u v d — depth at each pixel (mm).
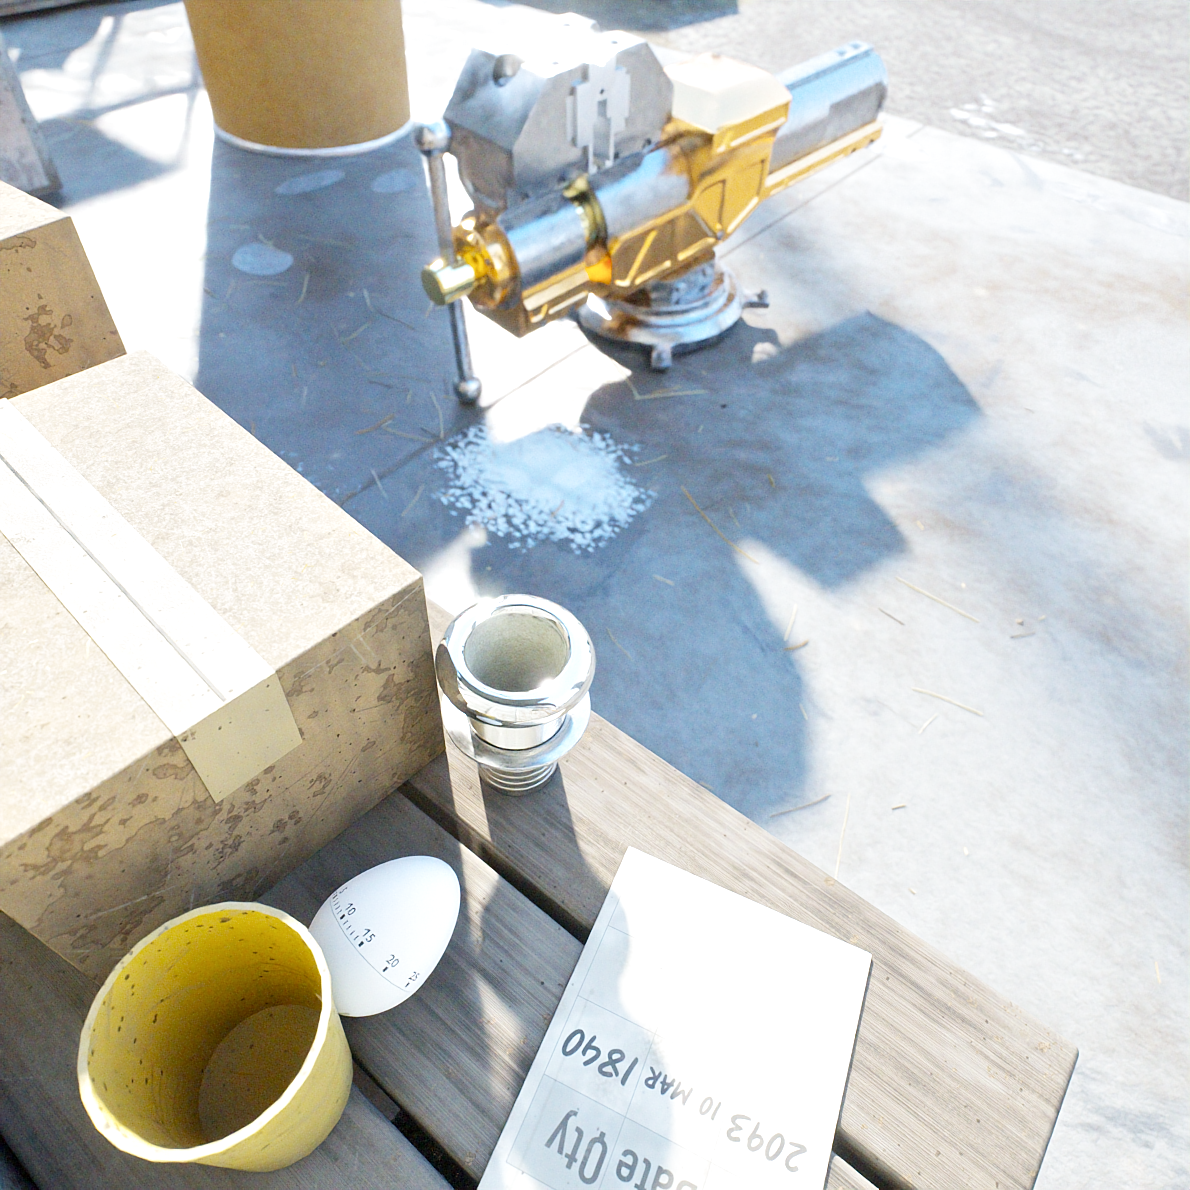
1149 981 912
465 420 1504
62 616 385
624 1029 436
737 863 503
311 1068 313
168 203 2000
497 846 502
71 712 352
